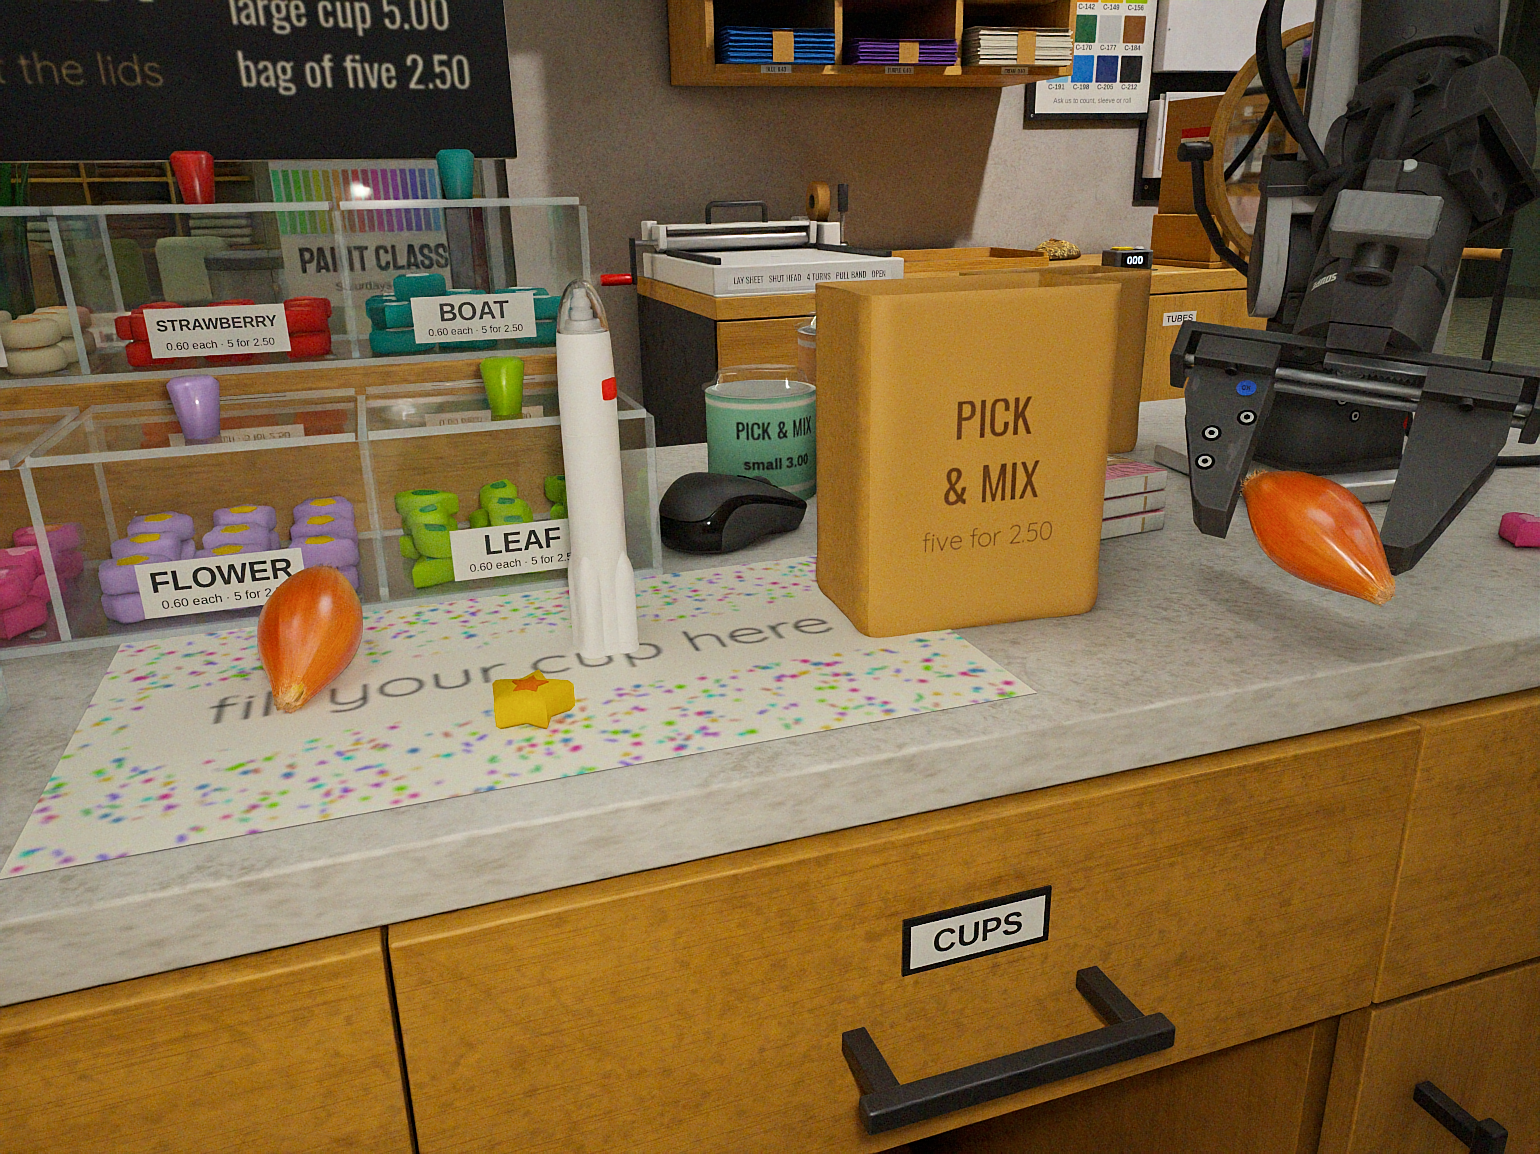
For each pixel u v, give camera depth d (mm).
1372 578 446
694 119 2352
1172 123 2306
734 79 2204
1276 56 548
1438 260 497
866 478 486
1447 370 475
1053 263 2476
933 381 477
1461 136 509
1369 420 727
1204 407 510
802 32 2064
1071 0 2252
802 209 2484
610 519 478
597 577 483
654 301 2278
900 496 488
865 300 462
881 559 495
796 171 2454
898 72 2183
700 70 2105
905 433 480
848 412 499
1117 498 637
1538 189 515
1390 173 447
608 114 2295
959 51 2211
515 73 2217
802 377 813
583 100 2272
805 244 2346
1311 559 457
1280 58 548
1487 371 476
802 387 750
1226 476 492
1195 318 2186
